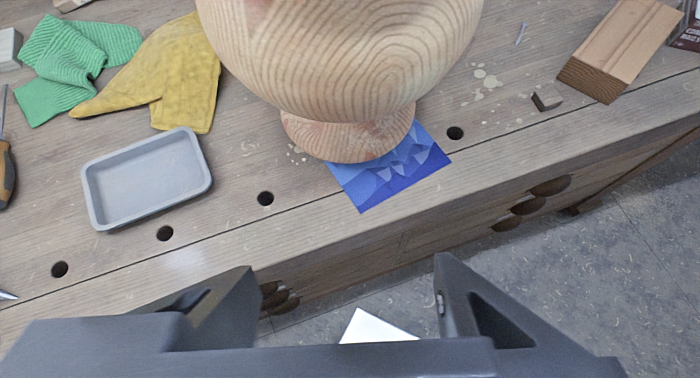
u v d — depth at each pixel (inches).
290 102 11.45
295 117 17.52
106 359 2.77
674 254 49.81
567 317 47.65
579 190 40.65
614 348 46.08
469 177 18.18
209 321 3.51
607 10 21.53
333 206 18.00
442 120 19.43
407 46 9.92
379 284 50.38
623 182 44.90
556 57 20.51
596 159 20.53
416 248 38.30
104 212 18.24
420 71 10.73
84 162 19.63
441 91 20.09
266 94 11.61
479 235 44.75
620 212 52.27
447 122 19.37
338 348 2.66
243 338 4.35
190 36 20.16
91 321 3.05
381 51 9.81
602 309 47.78
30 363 2.80
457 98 19.87
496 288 4.18
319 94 10.77
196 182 18.77
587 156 19.25
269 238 17.58
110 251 17.76
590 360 3.41
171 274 17.20
